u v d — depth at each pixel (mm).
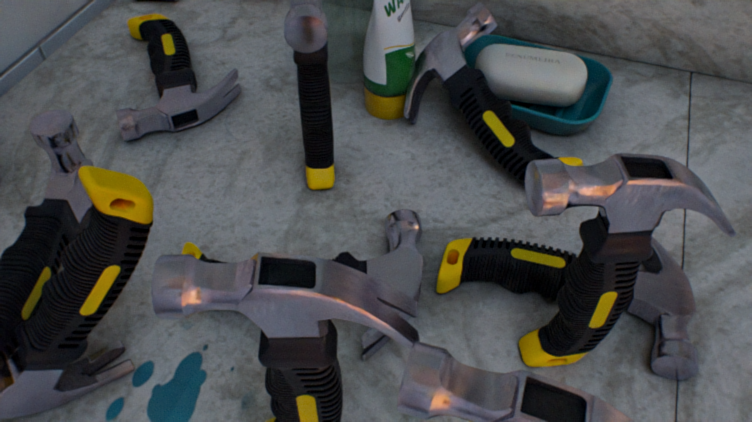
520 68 508
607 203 279
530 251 409
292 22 353
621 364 381
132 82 559
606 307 336
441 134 516
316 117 444
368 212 460
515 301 410
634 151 503
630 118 529
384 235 446
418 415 213
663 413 361
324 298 238
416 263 404
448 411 212
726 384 373
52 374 345
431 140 511
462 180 482
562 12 571
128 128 494
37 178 482
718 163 494
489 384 215
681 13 538
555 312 405
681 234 447
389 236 426
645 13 548
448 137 513
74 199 392
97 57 584
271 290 234
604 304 334
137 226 311
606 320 345
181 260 240
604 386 372
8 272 347
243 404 364
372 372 377
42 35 600
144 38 593
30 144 507
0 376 336
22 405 343
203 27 616
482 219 456
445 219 456
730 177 484
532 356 375
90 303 324
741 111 536
